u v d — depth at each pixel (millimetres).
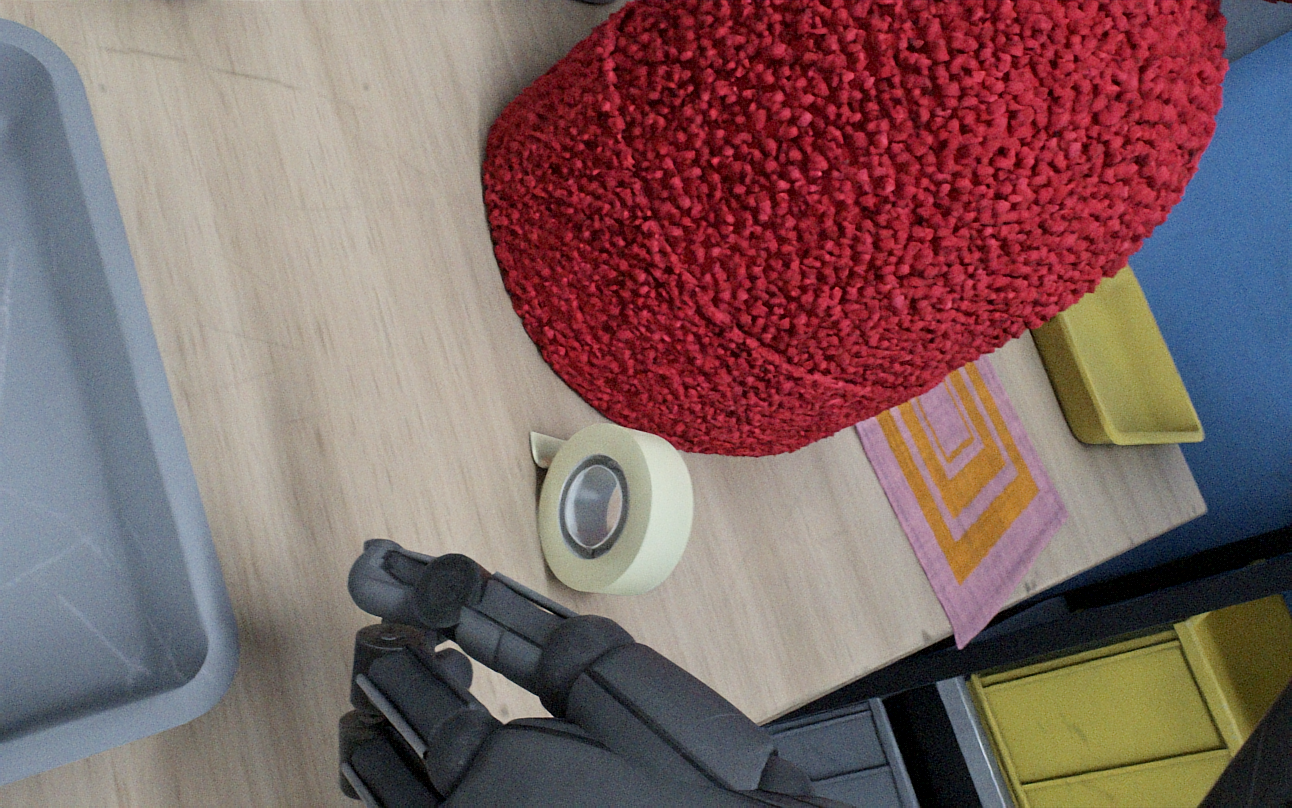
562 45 512
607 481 381
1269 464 1472
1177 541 1549
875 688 1376
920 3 328
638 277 380
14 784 242
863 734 1480
